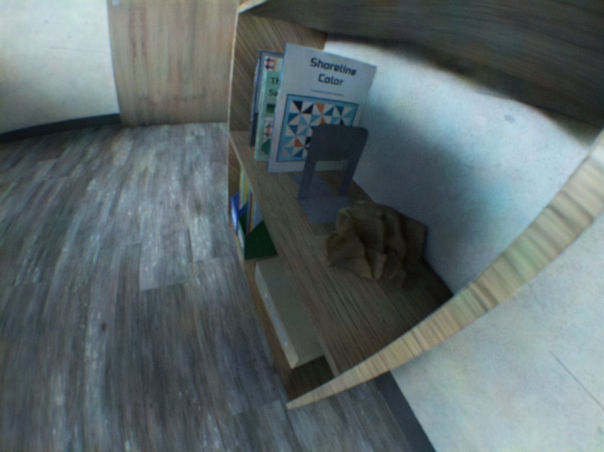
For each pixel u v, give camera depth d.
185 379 0.520
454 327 0.108
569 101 0.157
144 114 1.494
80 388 0.410
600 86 0.082
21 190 0.819
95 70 1.190
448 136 0.329
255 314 0.710
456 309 0.107
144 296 0.657
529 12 0.067
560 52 0.084
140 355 0.529
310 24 0.458
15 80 0.889
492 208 0.284
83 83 1.204
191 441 0.414
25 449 0.245
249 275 0.732
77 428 0.340
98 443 0.337
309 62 0.370
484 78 0.248
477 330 0.329
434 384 0.416
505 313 0.282
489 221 0.292
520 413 0.240
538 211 0.223
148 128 1.556
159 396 0.469
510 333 0.273
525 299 0.253
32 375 0.373
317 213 0.445
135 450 0.358
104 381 0.447
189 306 0.676
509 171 0.252
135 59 1.189
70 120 1.324
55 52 0.947
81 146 1.224
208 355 0.583
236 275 0.801
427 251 0.409
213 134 1.630
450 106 0.311
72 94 1.210
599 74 0.071
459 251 0.346
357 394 0.579
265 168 0.535
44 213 0.766
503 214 0.270
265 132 0.507
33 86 0.999
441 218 0.372
